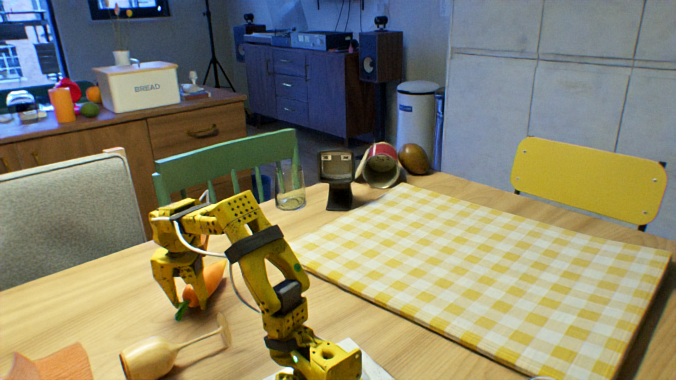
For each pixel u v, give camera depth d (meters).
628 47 1.931
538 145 1.352
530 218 1.024
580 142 2.174
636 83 1.945
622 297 0.728
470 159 2.648
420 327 0.704
